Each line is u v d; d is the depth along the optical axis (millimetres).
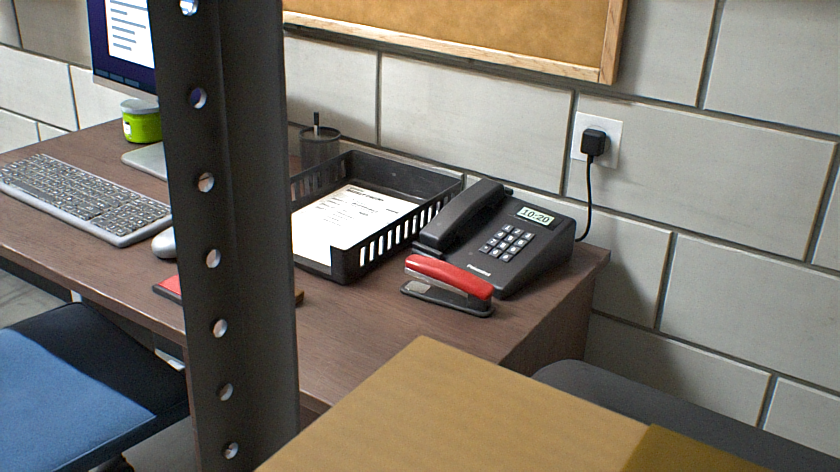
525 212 1327
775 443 761
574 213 1395
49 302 2527
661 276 1345
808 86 1113
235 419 417
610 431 216
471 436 212
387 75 1513
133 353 1517
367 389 229
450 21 1377
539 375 862
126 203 1425
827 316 1213
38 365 1480
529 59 1311
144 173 1595
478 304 1156
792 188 1174
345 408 221
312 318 1144
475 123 1442
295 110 1681
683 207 1279
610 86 1274
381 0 1441
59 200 1423
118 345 1533
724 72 1168
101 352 1516
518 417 220
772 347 1281
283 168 339
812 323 1230
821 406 1270
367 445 208
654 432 216
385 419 217
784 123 1148
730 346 1321
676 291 1339
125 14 1570
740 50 1145
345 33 1504
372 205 1480
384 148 1591
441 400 225
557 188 1396
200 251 361
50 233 1353
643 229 1332
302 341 1092
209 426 401
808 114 1126
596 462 205
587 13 1236
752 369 1316
